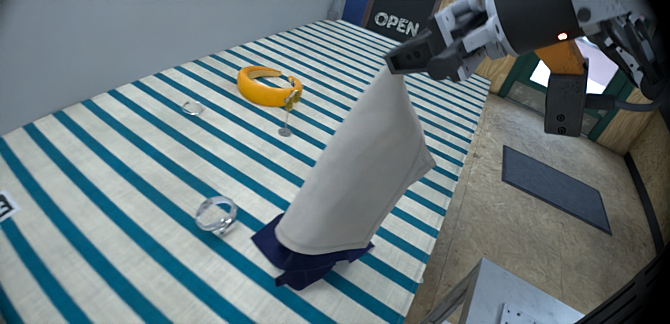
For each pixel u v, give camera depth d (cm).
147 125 62.6
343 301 43.0
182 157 57.8
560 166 226.5
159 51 76.0
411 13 220.8
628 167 252.6
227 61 90.6
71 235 41.4
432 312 103.0
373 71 105.8
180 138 61.6
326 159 34.3
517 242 156.9
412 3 218.4
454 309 93.7
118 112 63.9
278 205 53.7
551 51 18.6
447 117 91.0
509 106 292.3
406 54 25.2
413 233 54.8
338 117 79.1
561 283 140.8
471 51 19.3
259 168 59.6
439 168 71.0
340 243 40.1
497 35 17.7
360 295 44.1
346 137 32.2
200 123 66.5
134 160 54.8
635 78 41.1
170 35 76.6
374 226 40.7
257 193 54.8
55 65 55.8
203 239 45.9
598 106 18.3
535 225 169.7
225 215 50.0
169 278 40.4
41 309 33.1
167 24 74.3
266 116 73.2
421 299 122.9
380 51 122.4
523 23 17.6
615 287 143.7
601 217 186.8
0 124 50.7
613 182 226.8
